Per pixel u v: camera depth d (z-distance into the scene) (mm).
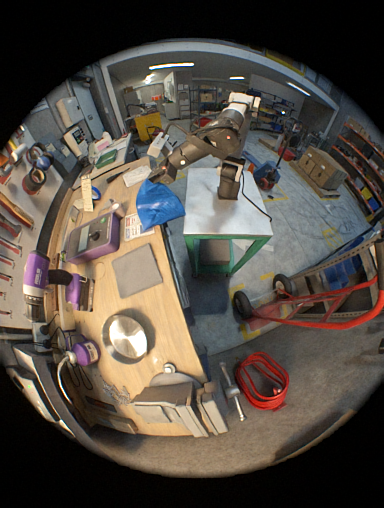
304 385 242
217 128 160
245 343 1018
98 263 388
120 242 414
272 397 232
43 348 172
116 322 311
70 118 261
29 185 180
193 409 133
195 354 294
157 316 332
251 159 1925
